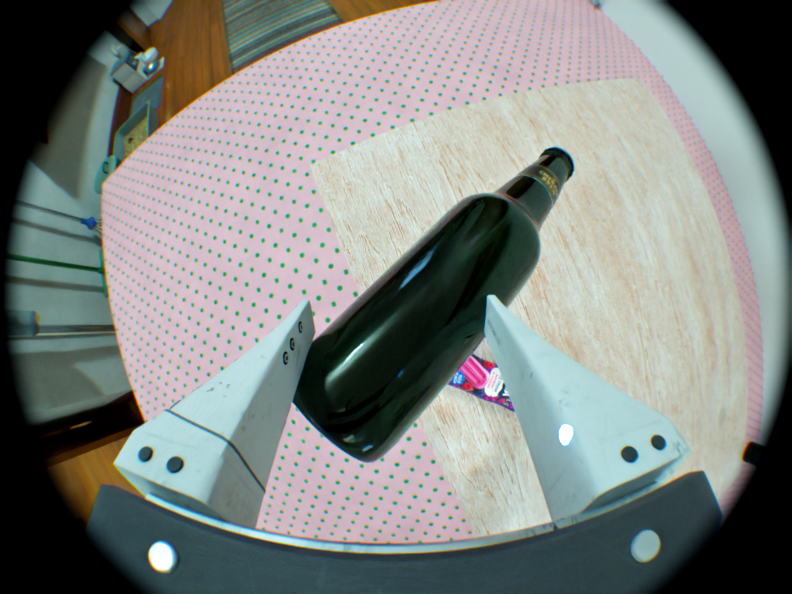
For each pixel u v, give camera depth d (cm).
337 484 35.3
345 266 36.8
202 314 37.4
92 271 88.7
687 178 35.1
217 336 37.1
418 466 35.1
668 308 34.3
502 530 33.7
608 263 35.3
